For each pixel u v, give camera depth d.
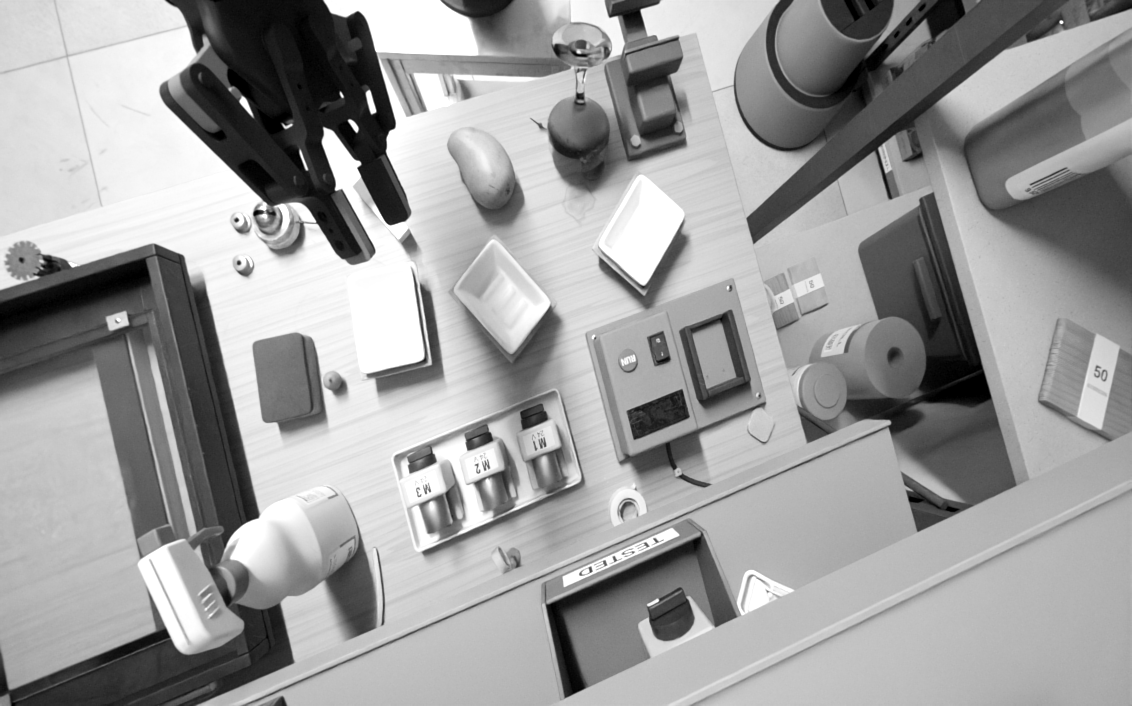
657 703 0.182
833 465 0.418
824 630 0.187
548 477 0.571
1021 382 0.454
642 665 0.208
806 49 1.365
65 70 1.425
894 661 0.193
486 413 0.622
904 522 0.422
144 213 0.590
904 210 1.153
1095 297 0.469
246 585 0.395
